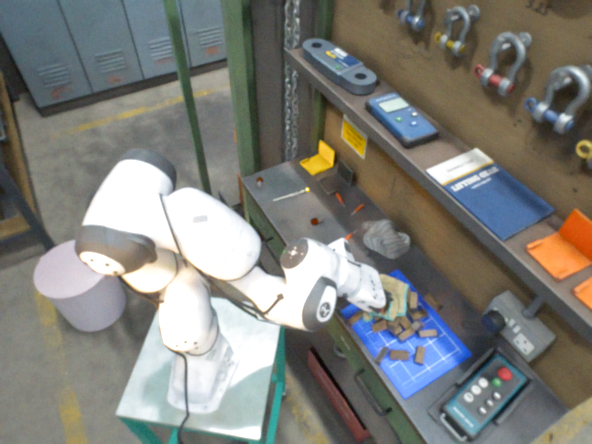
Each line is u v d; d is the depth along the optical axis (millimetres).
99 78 3133
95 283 1842
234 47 1154
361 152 1384
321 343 1521
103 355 1981
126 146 2955
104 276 1868
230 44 1144
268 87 1888
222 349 1139
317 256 849
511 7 763
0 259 2320
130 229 634
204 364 1099
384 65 1128
